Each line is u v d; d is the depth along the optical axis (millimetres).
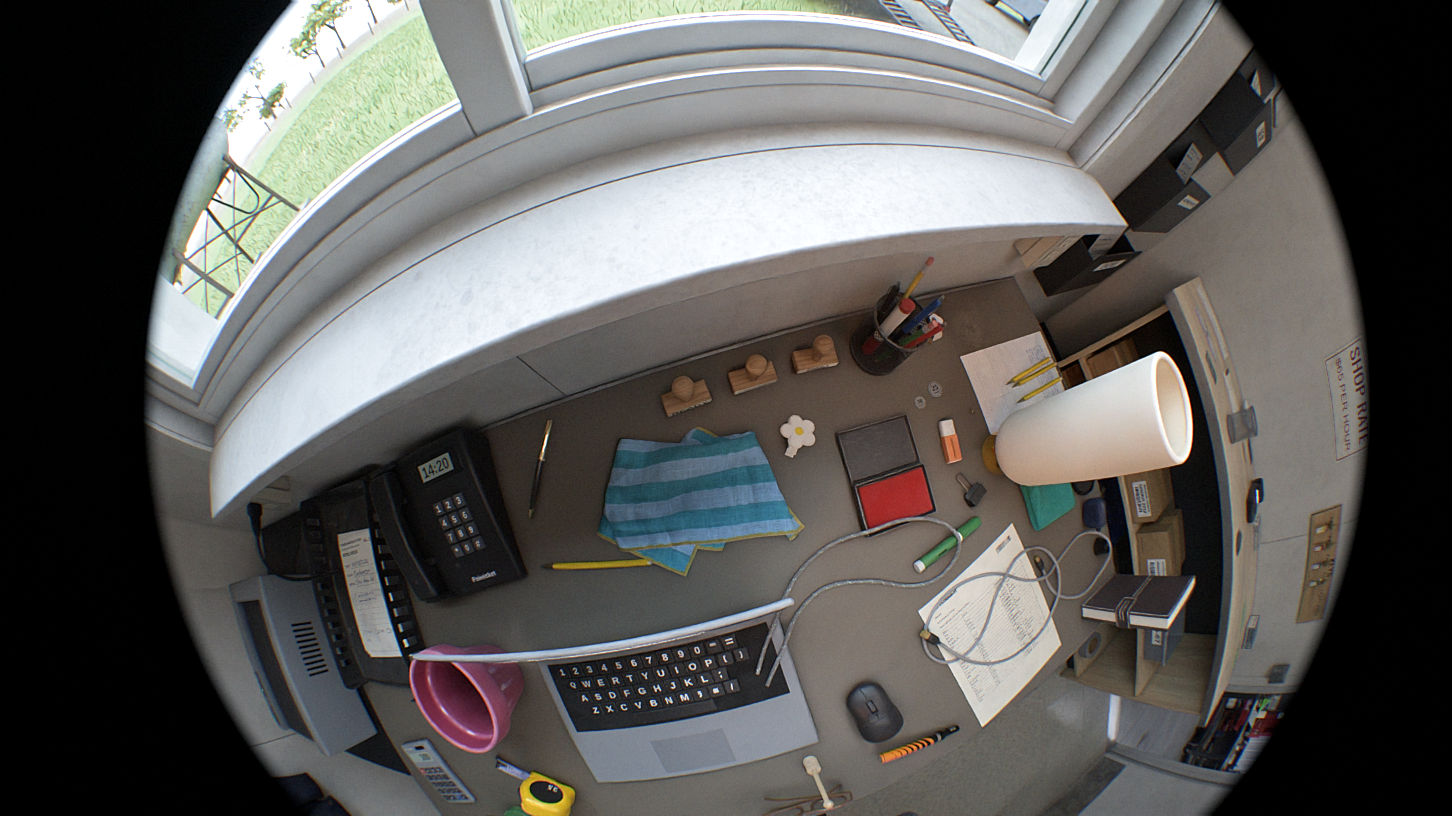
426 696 240
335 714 176
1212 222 444
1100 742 916
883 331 456
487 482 396
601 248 183
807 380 511
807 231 198
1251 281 354
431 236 176
